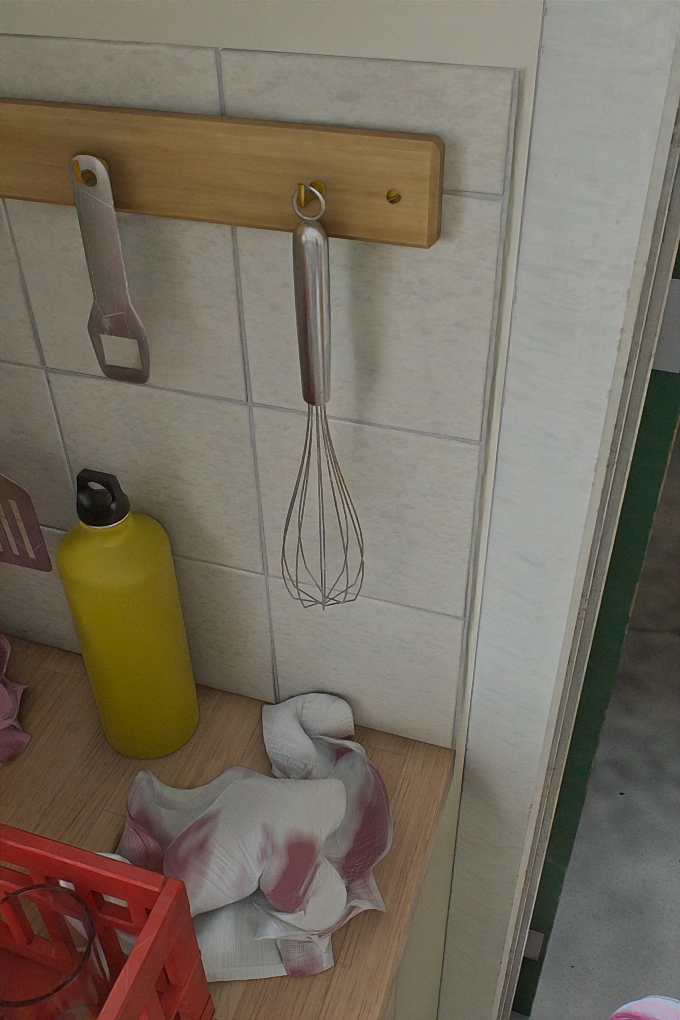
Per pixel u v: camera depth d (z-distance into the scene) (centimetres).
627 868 167.1
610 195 45.6
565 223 47.6
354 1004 62.7
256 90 49.1
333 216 49.9
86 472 64.3
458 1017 105.6
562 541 59.5
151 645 70.0
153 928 49.4
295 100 48.8
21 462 72.9
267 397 61.3
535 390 54.1
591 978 152.7
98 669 71.4
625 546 86.2
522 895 89.0
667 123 43.2
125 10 49.4
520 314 52.0
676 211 59.2
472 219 49.7
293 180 49.4
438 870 90.9
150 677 71.8
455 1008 104.9
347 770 75.5
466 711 75.2
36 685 84.1
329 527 66.7
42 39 51.2
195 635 79.3
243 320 58.5
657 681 199.0
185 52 49.1
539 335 51.9
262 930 62.4
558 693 68.6
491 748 75.0
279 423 62.4
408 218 48.7
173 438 66.2
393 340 55.8
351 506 64.8
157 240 56.7
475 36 44.9
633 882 165.1
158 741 76.5
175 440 66.3
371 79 47.0
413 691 74.8
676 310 71.2
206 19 48.4
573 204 46.8
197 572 74.2
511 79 45.0
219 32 48.6
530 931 131.9
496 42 44.7
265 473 65.5
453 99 46.3
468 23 44.6
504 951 93.1
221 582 74.1
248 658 78.9
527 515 59.5
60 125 51.7
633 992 150.9
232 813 66.2
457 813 84.1
